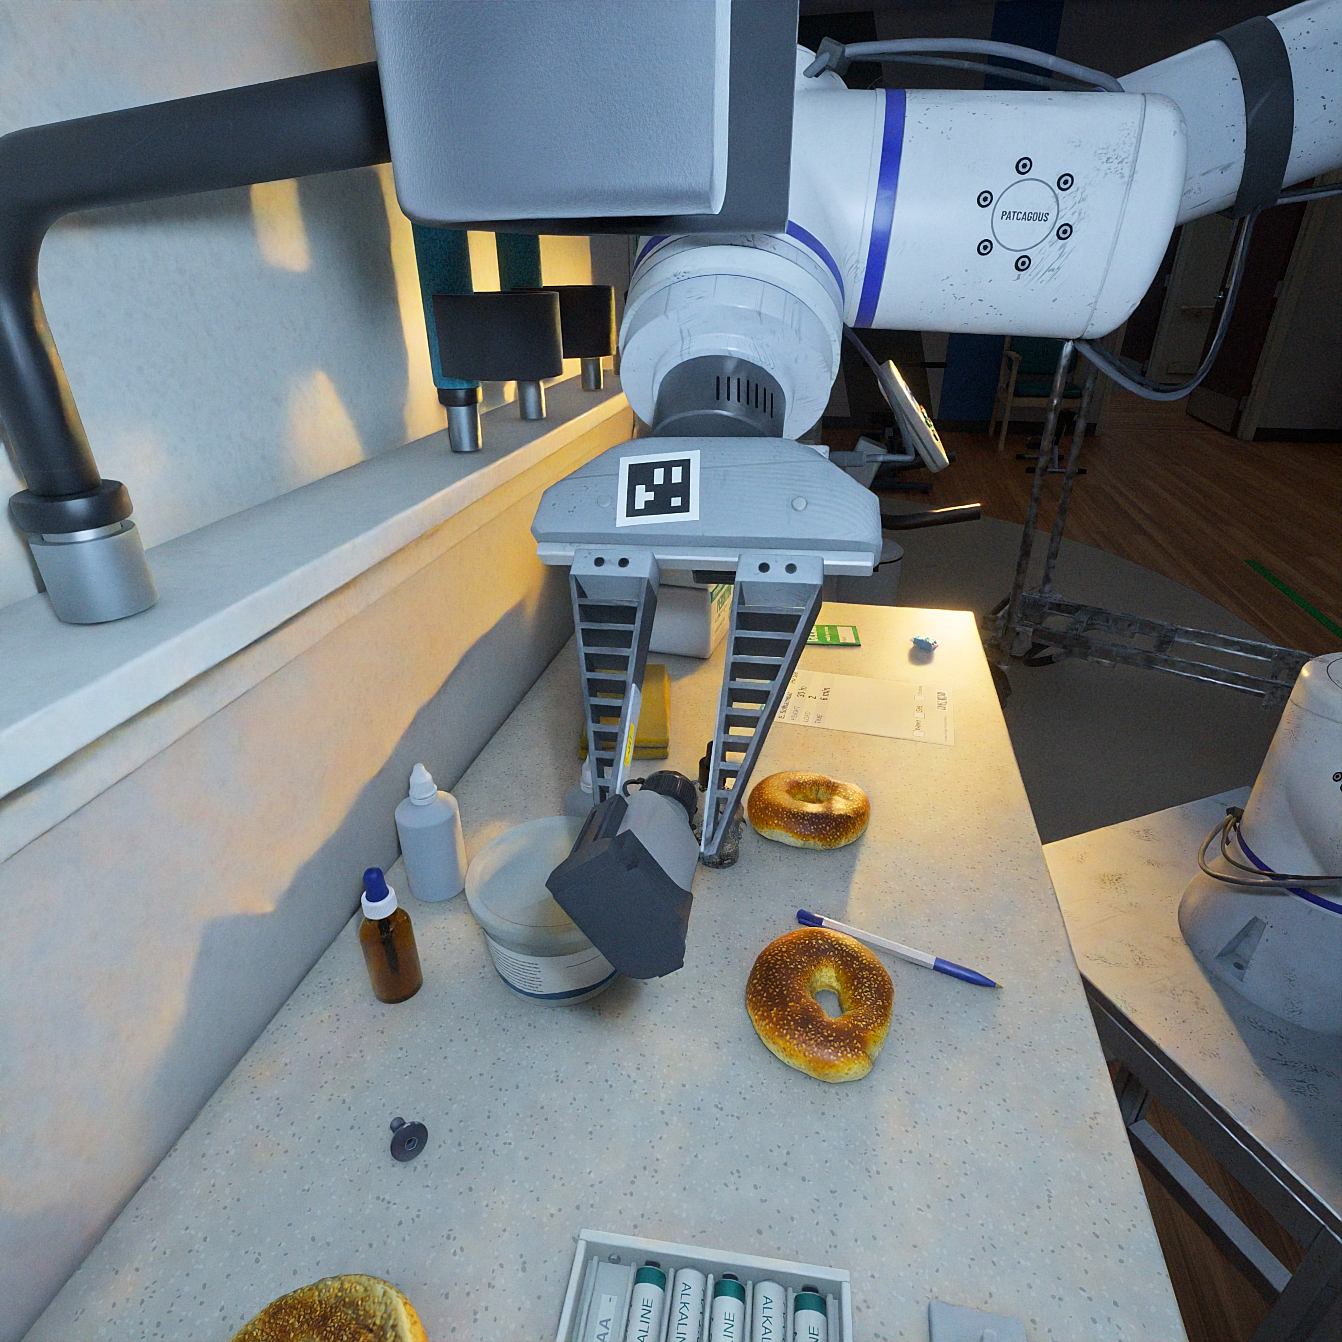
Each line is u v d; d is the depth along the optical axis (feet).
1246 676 7.407
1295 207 19.273
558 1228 1.335
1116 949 2.518
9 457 1.034
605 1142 1.464
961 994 1.749
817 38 19.172
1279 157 1.392
